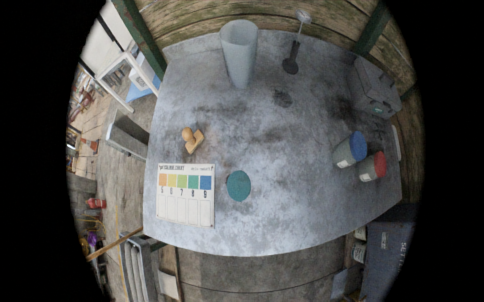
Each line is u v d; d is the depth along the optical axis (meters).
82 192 0.853
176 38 0.456
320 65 0.448
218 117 0.397
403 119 0.552
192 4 0.338
